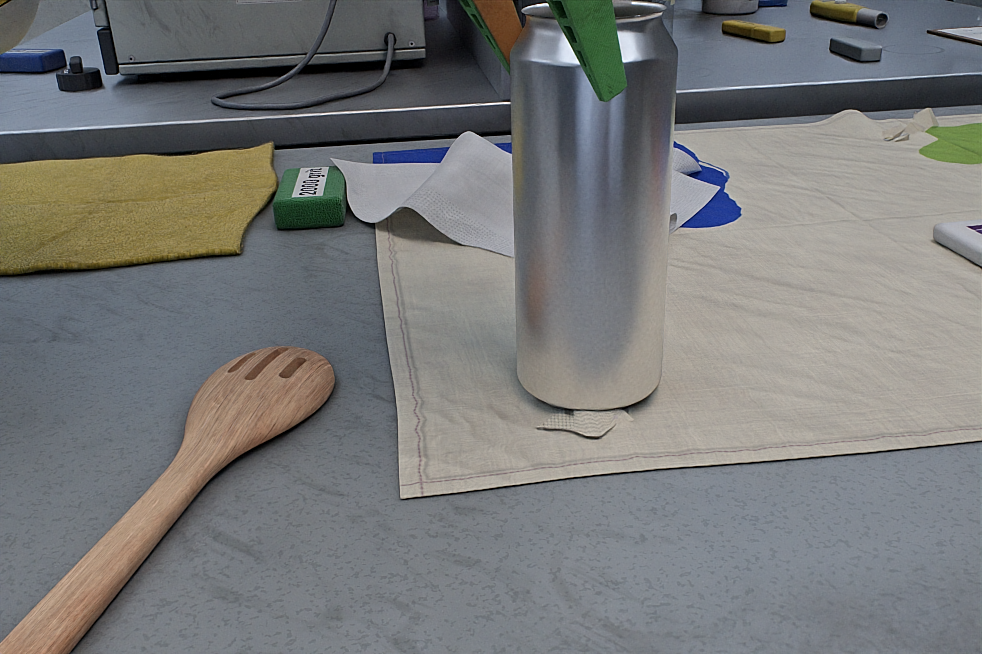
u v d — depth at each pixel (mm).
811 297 525
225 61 1053
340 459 396
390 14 1054
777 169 750
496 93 954
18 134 872
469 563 333
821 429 402
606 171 363
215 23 1035
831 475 374
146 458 401
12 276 597
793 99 958
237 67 1057
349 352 485
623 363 401
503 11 388
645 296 393
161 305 548
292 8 1038
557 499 366
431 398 437
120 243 633
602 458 388
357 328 511
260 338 504
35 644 291
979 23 1259
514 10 390
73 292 570
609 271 381
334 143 917
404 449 399
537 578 325
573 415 414
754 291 535
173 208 697
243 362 451
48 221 680
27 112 944
